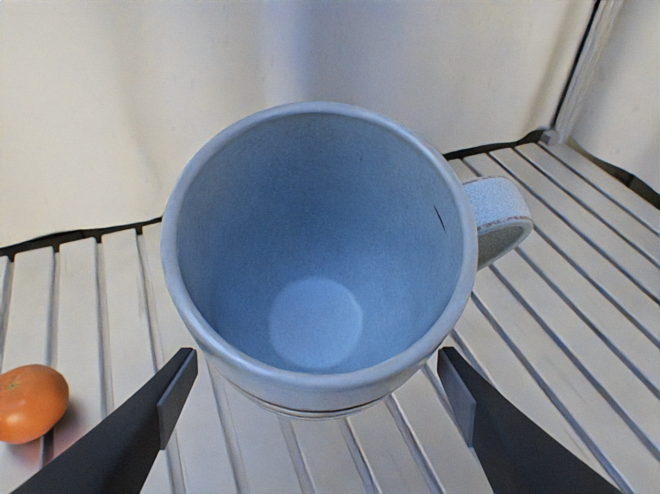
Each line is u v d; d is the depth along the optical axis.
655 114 0.662
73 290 0.523
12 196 0.542
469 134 0.744
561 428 0.420
